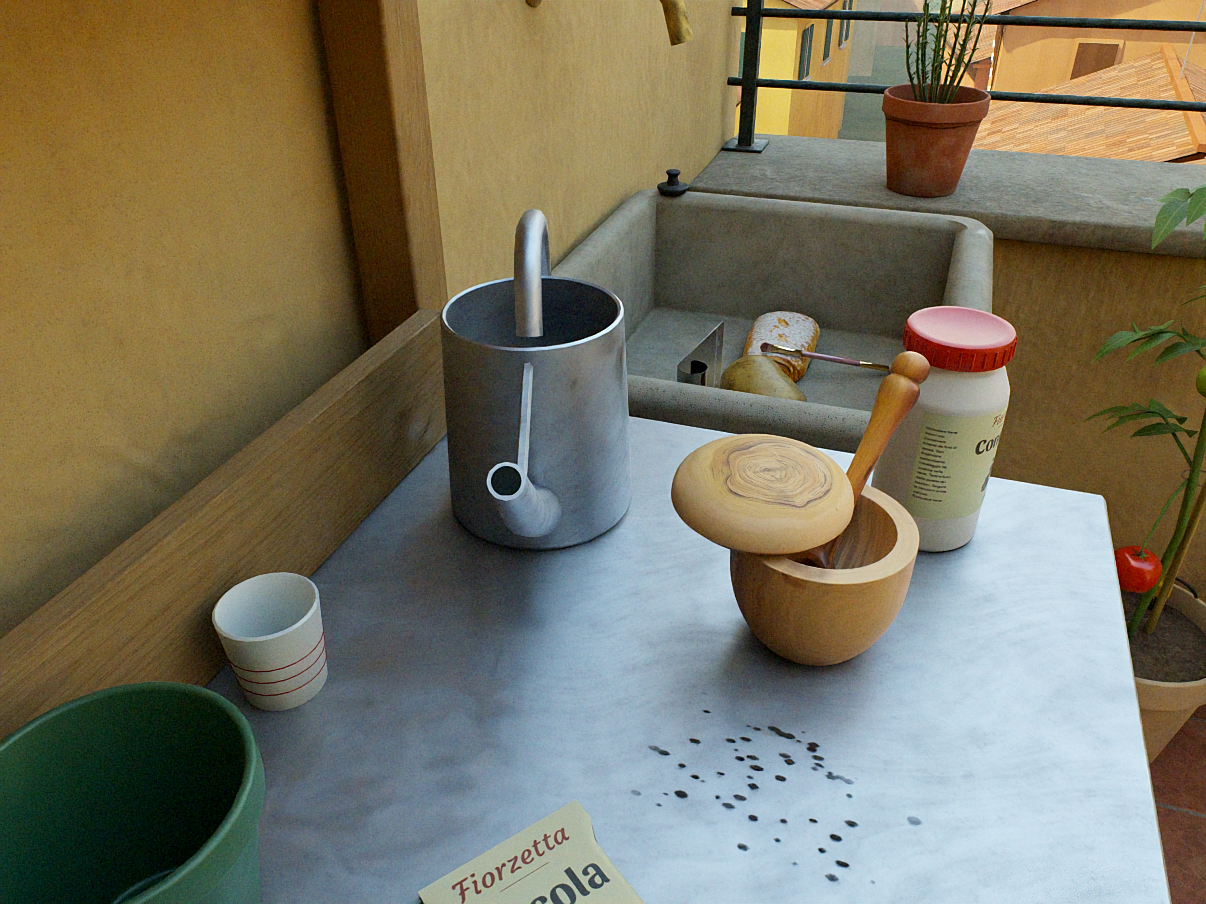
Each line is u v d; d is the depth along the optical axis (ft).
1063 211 4.421
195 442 1.756
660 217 3.902
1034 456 5.080
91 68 1.408
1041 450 5.049
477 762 1.399
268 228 1.846
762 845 1.275
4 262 1.329
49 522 1.477
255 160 1.778
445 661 1.577
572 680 1.536
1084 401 4.836
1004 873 1.234
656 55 3.998
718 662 1.566
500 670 1.558
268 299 1.883
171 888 0.919
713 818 1.312
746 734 1.436
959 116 4.346
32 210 1.356
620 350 1.734
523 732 1.446
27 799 1.094
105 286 1.501
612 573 1.765
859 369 3.621
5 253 1.328
